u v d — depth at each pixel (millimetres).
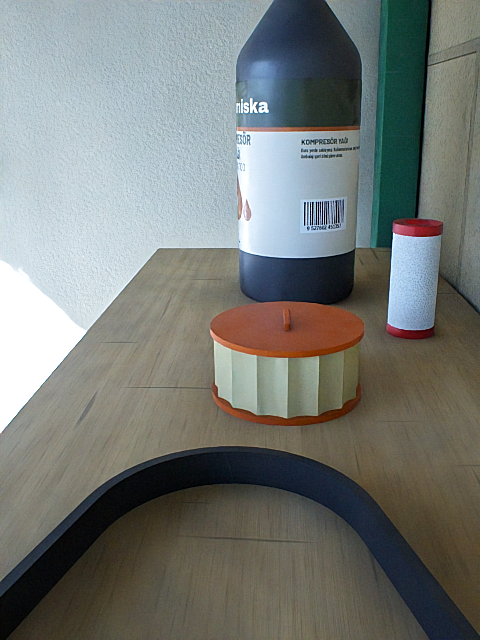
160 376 336
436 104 562
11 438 273
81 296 730
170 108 658
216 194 684
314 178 416
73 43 642
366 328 404
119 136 670
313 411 283
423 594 167
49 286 728
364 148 659
